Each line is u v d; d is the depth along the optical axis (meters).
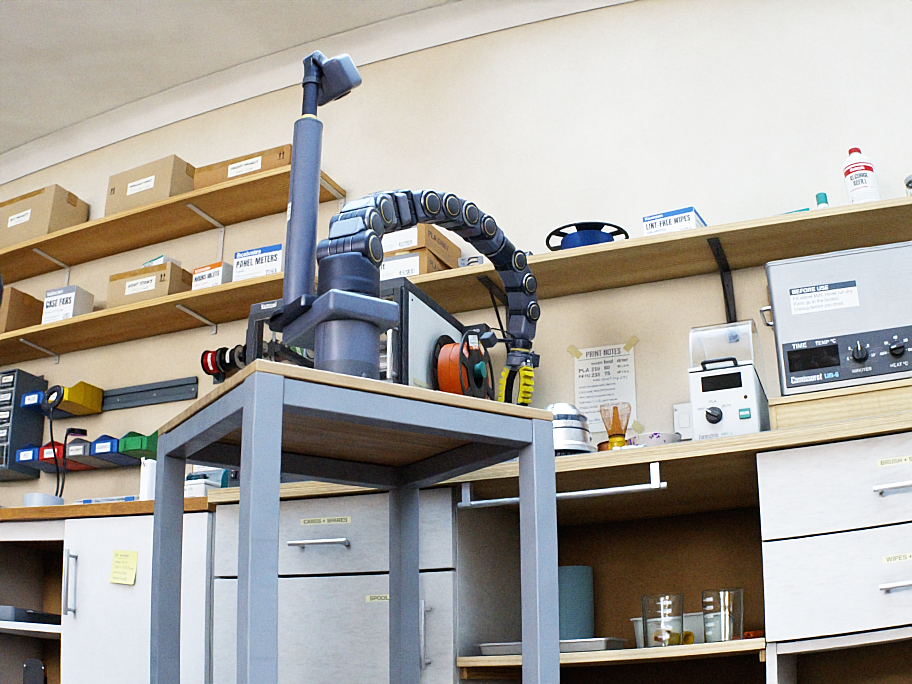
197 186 2.866
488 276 2.378
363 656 1.780
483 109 2.764
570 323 2.468
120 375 3.029
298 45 3.016
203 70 3.122
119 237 3.075
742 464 1.699
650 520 2.216
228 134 3.144
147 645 2.036
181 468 1.525
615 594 2.197
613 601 2.194
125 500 2.334
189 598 2.026
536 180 2.627
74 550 2.196
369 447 1.609
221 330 2.909
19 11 2.721
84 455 2.773
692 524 2.173
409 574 1.691
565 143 2.624
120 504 2.165
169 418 2.896
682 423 2.265
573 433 1.786
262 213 2.949
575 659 1.632
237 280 2.700
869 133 2.278
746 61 2.475
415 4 2.830
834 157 2.301
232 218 2.975
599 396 2.379
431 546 1.792
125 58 3.023
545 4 2.768
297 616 1.859
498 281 2.407
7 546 2.775
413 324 2.104
